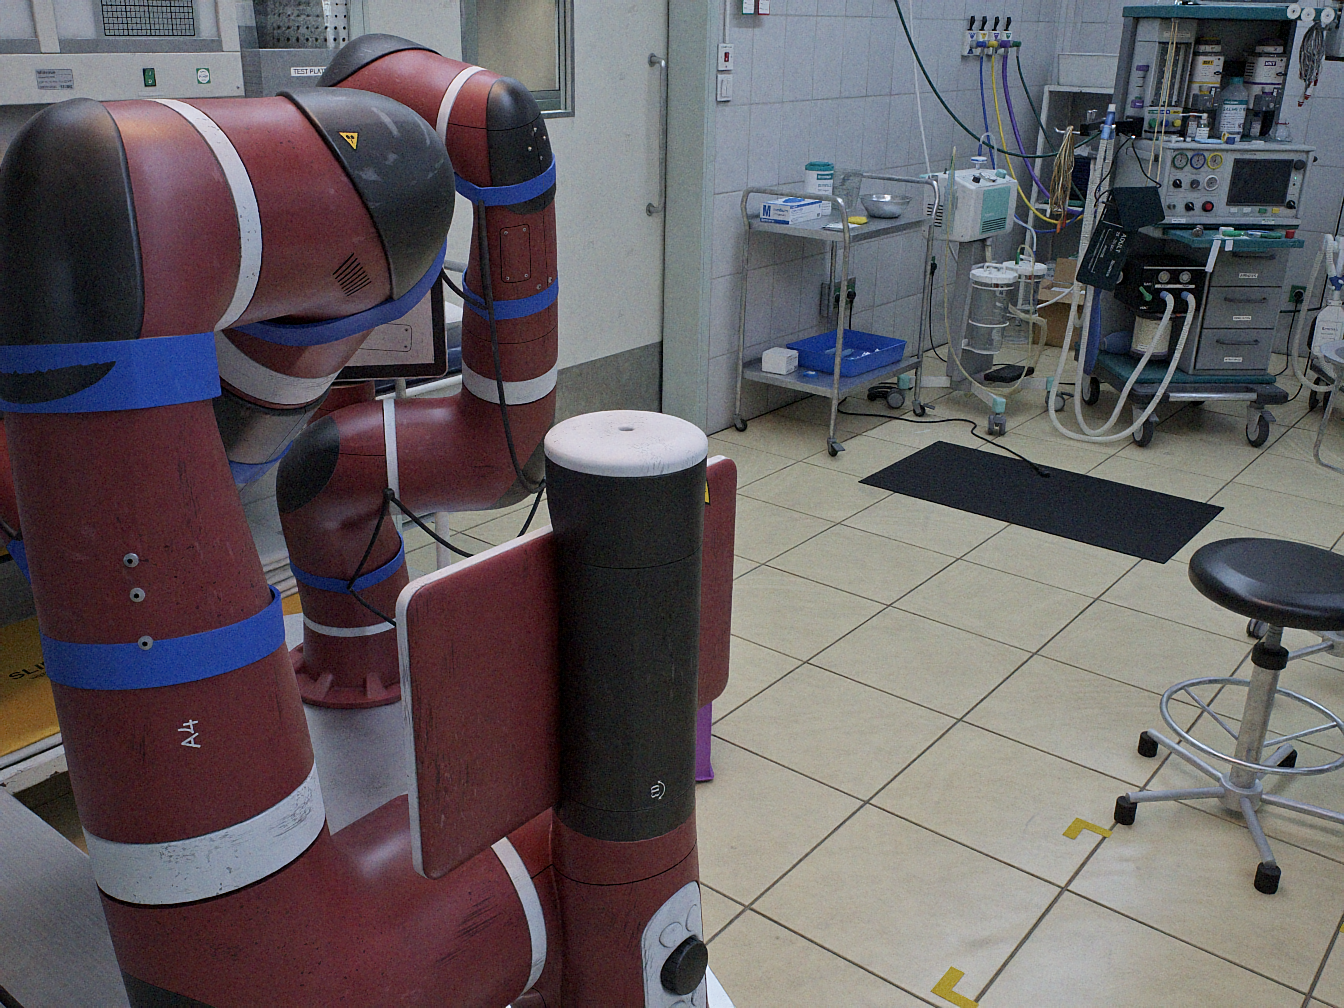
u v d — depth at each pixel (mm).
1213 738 2789
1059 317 6102
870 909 2229
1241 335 4687
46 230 489
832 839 2417
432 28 3476
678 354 4600
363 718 1509
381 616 1493
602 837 661
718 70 4257
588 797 656
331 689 1548
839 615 3330
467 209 3738
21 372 501
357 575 1463
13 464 527
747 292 4718
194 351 513
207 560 526
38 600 535
